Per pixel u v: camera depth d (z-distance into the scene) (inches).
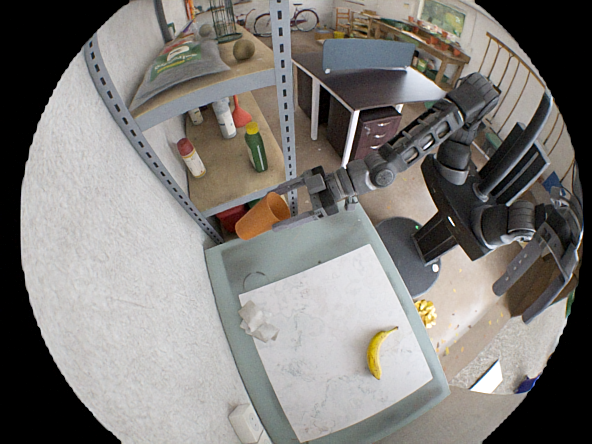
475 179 27.02
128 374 6.47
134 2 7.97
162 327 11.82
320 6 157.59
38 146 3.14
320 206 17.28
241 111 33.88
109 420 2.82
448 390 18.12
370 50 54.62
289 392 19.74
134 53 14.47
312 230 29.03
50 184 4.77
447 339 48.93
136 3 8.99
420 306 53.31
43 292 3.19
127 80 13.65
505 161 18.84
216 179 29.68
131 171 14.00
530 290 49.64
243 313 23.61
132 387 6.14
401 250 52.09
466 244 23.92
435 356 20.72
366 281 25.72
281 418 18.14
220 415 12.06
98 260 7.98
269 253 27.61
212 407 11.86
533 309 6.84
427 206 69.65
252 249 27.86
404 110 97.29
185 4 62.97
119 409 4.18
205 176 30.03
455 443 10.76
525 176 18.35
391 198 71.07
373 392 19.35
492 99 11.28
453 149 24.14
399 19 105.03
